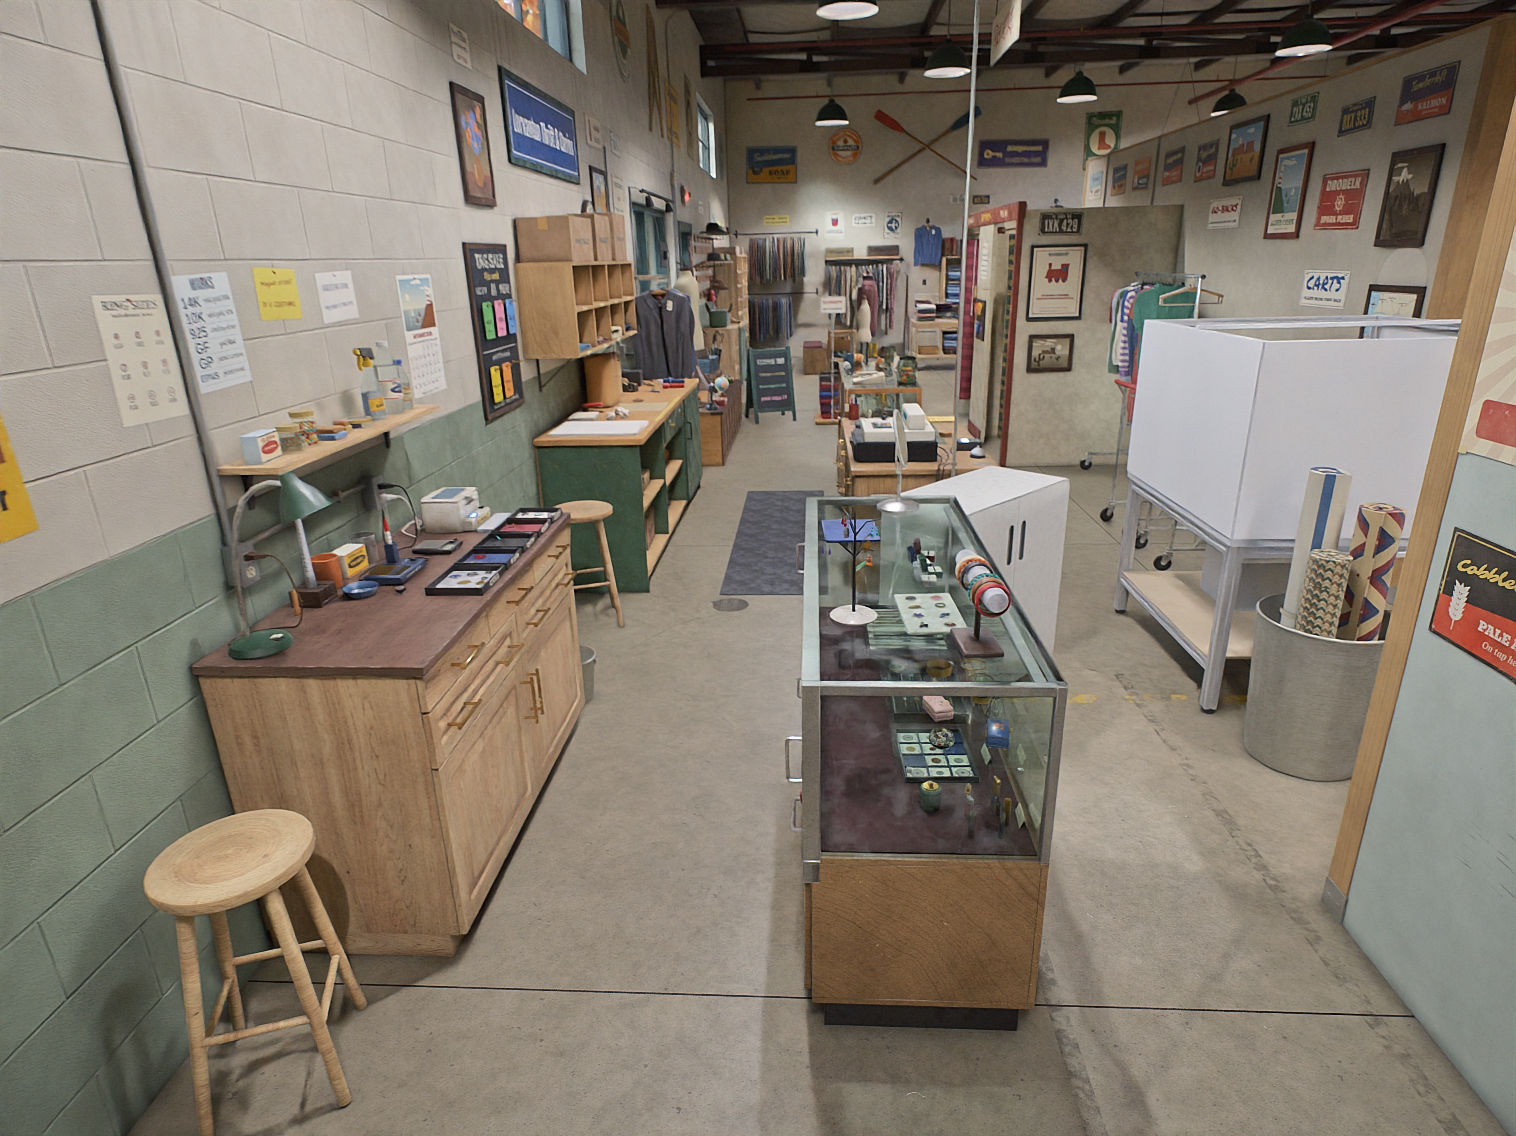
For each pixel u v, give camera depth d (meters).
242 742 2.181
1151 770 3.144
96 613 1.836
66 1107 1.758
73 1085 1.775
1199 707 3.564
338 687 2.109
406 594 2.518
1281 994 2.191
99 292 1.846
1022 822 2.020
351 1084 2.017
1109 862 2.678
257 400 2.369
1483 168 3.849
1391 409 3.057
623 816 2.964
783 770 3.205
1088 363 7.310
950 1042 2.082
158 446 2.011
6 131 1.634
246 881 1.770
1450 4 11.290
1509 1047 1.829
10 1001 1.636
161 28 2.024
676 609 4.710
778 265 15.466
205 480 2.166
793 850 2.771
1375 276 4.525
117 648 1.891
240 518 2.297
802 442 8.864
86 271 1.813
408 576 2.620
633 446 4.676
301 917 2.363
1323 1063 2.003
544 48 4.919
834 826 2.051
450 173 3.637
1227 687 3.719
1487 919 1.888
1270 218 5.533
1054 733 1.807
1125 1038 2.080
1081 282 7.080
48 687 1.720
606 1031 2.137
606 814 2.978
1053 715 1.804
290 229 2.522
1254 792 3.001
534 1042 2.113
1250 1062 2.011
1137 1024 2.117
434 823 2.229
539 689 2.846
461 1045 2.110
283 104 2.490
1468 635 1.937
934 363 14.936
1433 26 11.122
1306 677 2.944
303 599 2.426
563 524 3.212
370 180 2.979
